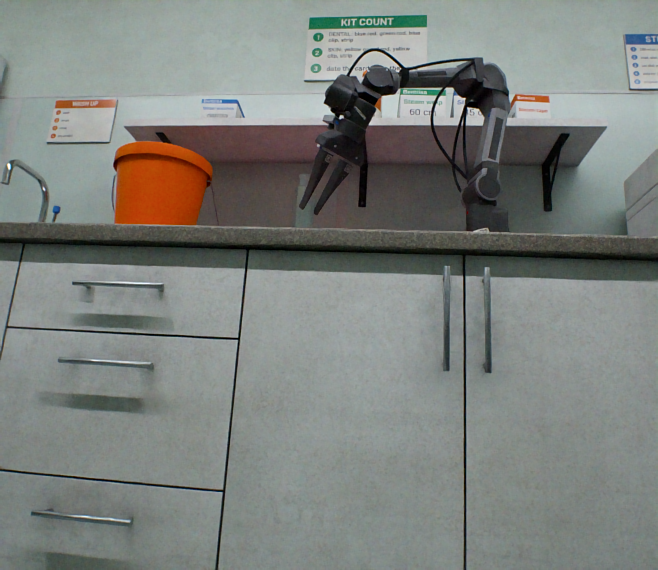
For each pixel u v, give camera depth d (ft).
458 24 6.248
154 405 3.466
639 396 3.180
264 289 3.599
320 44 6.331
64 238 3.767
